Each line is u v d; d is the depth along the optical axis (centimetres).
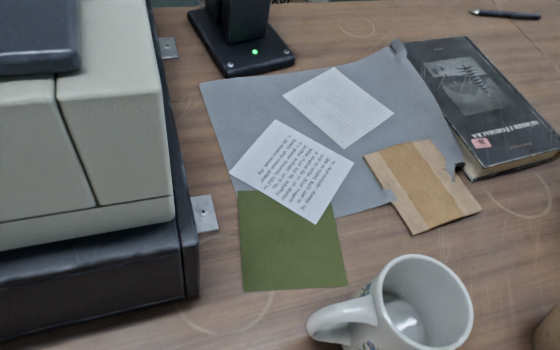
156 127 19.8
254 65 51.3
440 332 32.3
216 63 51.9
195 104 48.0
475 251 42.1
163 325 33.4
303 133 47.9
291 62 53.8
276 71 53.6
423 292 34.0
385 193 44.1
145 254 25.9
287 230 40.1
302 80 53.3
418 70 53.6
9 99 16.4
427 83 52.3
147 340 32.6
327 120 49.7
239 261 37.6
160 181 23.5
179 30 55.4
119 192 23.2
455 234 43.0
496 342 36.9
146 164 21.9
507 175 49.1
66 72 17.7
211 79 50.9
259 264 37.7
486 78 54.8
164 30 54.9
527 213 46.1
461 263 41.1
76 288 27.0
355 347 32.2
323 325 29.0
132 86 17.8
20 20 17.4
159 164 22.2
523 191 48.0
